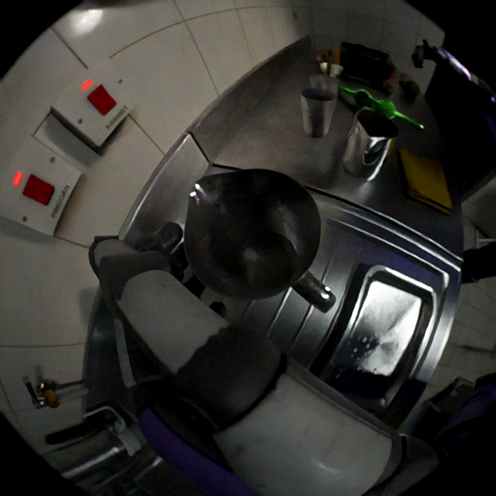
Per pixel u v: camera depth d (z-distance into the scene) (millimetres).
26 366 76
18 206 68
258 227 273
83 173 150
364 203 260
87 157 145
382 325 205
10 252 76
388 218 243
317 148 311
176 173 288
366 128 228
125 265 60
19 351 72
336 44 435
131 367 57
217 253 213
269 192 181
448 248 188
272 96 398
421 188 218
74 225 163
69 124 92
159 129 226
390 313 205
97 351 222
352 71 386
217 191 172
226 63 246
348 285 239
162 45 123
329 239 268
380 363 186
